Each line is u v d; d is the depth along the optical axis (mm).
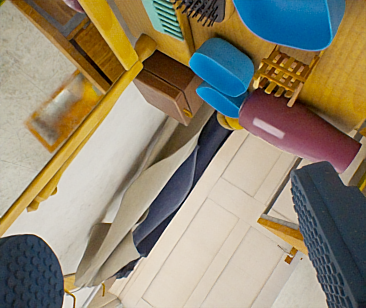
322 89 483
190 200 2584
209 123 1480
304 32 346
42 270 128
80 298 1576
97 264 1168
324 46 319
